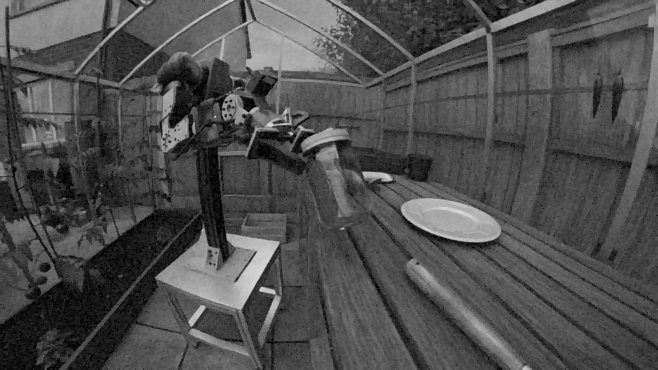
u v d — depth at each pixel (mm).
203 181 639
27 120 346
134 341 583
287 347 806
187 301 962
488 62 538
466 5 464
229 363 656
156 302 872
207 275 650
